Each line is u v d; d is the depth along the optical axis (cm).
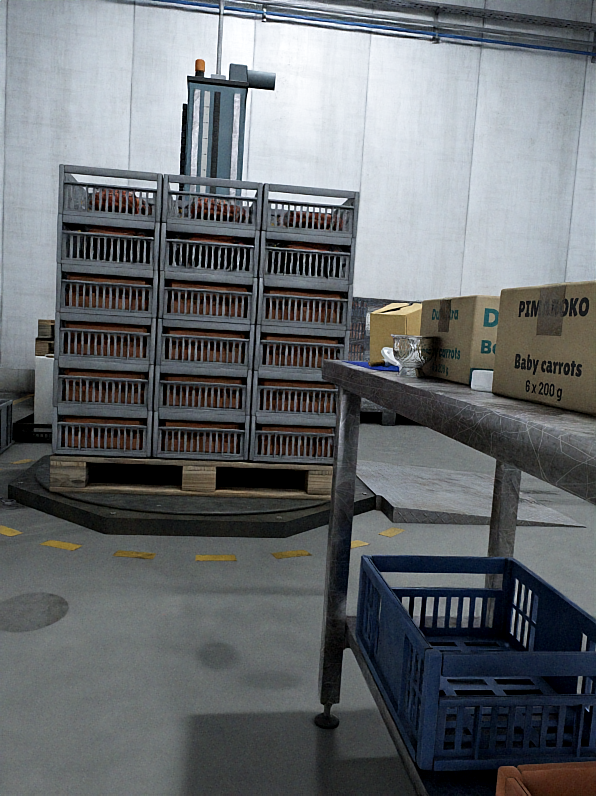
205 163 455.0
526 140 735.0
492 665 90.7
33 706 141.3
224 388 288.1
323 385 295.6
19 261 681.4
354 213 286.5
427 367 98.4
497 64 722.2
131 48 673.8
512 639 129.1
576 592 227.0
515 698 91.9
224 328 284.6
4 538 244.9
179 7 675.5
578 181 747.3
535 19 709.4
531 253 749.1
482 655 90.5
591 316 56.4
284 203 283.1
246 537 263.8
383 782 124.3
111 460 284.2
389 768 128.4
